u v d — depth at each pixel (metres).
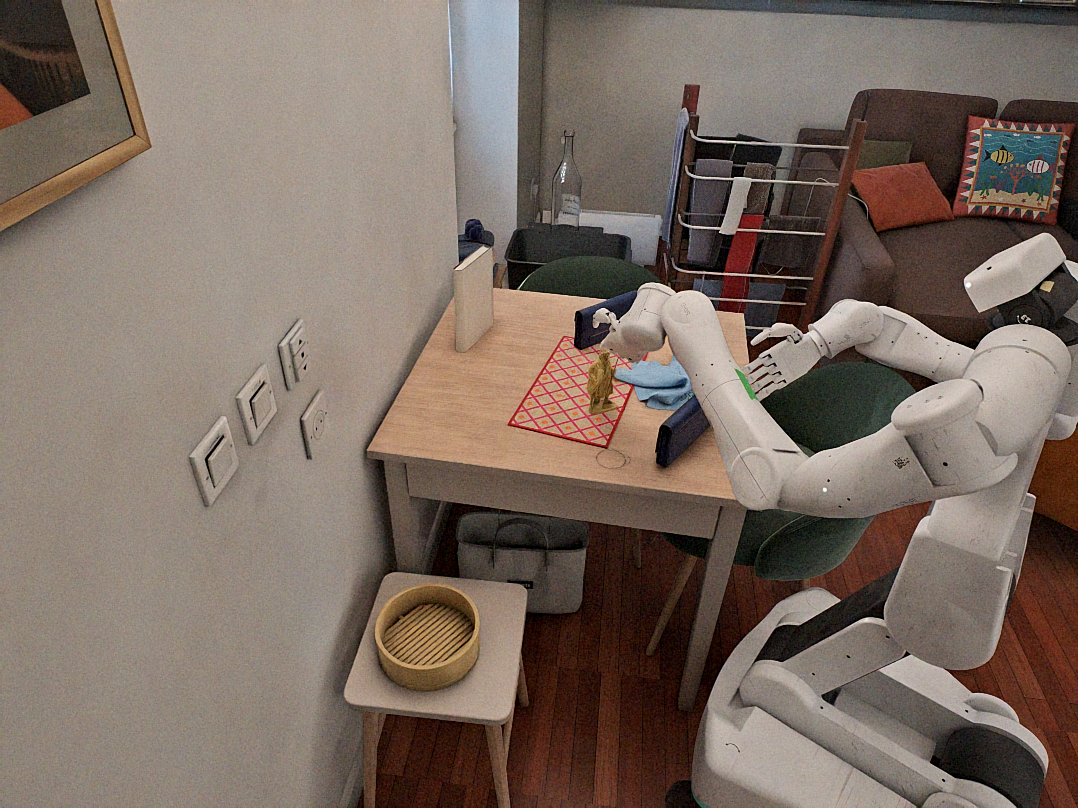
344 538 1.425
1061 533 2.379
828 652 1.326
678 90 3.761
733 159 3.101
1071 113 3.290
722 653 1.986
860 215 2.945
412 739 1.772
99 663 0.730
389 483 1.550
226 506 0.953
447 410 1.587
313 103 1.097
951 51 3.503
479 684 1.394
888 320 1.399
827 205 3.123
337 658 1.452
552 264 2.193
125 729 0.783
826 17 3.487
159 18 0.727
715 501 1.394
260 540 1.062
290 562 1.177
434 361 1.741
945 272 2.928
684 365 1.164
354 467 1.443
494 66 3.010
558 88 3.831
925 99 3.357
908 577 1.108
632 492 1.417
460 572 2.005
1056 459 2.044
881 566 2.248
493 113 3.121
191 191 0.809
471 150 3.227
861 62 3.579
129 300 0.723
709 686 1.905
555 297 2.011
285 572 1.161
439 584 1.494
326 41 1.122
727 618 2.079
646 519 1.469
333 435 1.312
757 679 1.428
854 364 1.834
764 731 1.407
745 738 1.394
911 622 1.143
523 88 3.187
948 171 3.481
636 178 4.055
